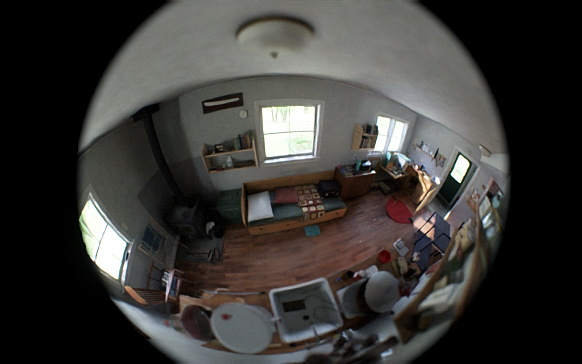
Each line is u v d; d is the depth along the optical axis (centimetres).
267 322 34.1
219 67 58.3
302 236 206.7
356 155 249.8
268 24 17.8
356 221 227.5
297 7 11.2
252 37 22.4
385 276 49.9
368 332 25.6
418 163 254.6
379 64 42.9
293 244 194.0
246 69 81.9
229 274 141.0
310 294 91.0
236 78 112.8
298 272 154.4
